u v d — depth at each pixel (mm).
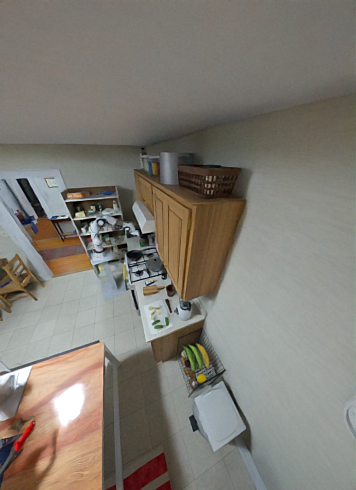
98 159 2085
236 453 1185
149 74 278
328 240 405
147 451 1192
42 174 1929
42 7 139
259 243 636
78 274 3044
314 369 508
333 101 332
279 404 699
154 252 2286
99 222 1849
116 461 1030
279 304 600
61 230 4139
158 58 229
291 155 447
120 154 2150
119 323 2171
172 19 158
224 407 1044
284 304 578
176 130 884
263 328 711
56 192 3636
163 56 224
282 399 675
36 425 854
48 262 3361
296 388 592
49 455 760
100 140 1483
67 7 141
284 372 638
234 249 800
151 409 1416
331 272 413
